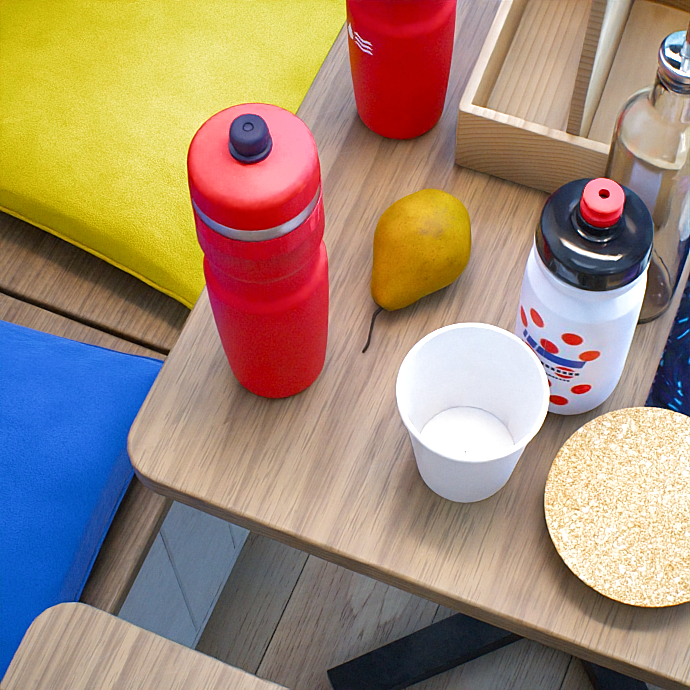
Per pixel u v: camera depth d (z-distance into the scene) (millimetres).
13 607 1125
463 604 918
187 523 1401
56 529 1158
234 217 786
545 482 950
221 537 1544
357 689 1617
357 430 970
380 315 1010
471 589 918
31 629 911
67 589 1158
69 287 1358
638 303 864
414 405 927
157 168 1298
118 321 1340
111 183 1298
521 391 918
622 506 908
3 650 1113
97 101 1330
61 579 1152
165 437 971
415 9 949
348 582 1703
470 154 1048
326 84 1103
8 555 1138
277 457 962
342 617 1683
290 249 820
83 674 897
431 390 938
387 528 938
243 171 782
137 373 1235
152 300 1349
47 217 1323
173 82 1334
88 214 1300
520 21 1116
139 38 1356
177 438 970
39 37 1368
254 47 1358
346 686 1619
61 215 1312
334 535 937
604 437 929
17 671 898
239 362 940
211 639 1674
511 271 1024
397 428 970
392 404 978
